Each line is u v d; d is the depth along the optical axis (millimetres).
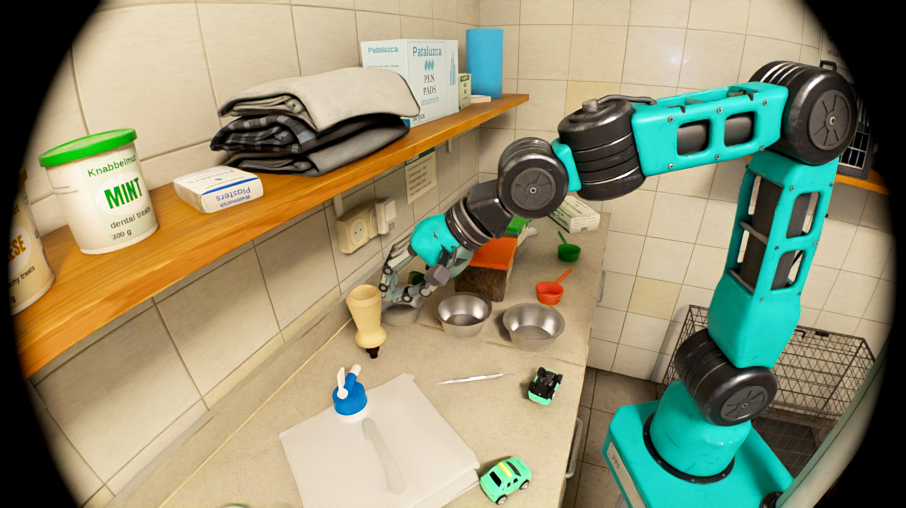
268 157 514
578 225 1399
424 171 1259
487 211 405
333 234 894
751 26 1120
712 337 544
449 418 717
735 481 569
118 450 496
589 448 1626
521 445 664
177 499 565
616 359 1964
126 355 499
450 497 581
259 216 391
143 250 326
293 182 485
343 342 910
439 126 808
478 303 971
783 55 1117
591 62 1384
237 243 372
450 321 969
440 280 386
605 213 1574
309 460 601
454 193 1544
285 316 796
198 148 552
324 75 511
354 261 991
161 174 507
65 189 285
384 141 619
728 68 1213
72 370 428
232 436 679
